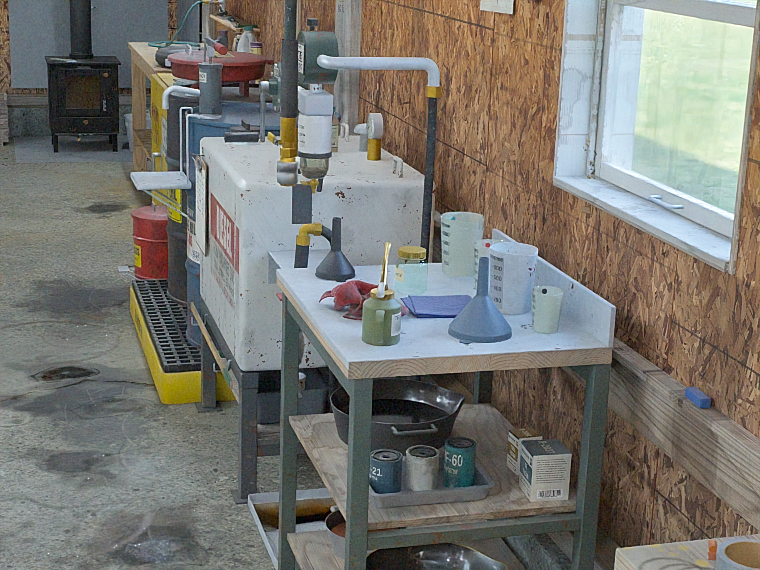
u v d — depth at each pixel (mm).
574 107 3538
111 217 7896
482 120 4110
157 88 6799
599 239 3341
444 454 3154
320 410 4327
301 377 3696
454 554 3435
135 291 5938
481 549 3621
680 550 1868
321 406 4323
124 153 9888
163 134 6625
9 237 7349
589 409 3012
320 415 3593
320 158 3775
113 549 3866
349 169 4232
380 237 4098
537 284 3351
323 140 3767
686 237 2936
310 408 4314
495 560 3354
